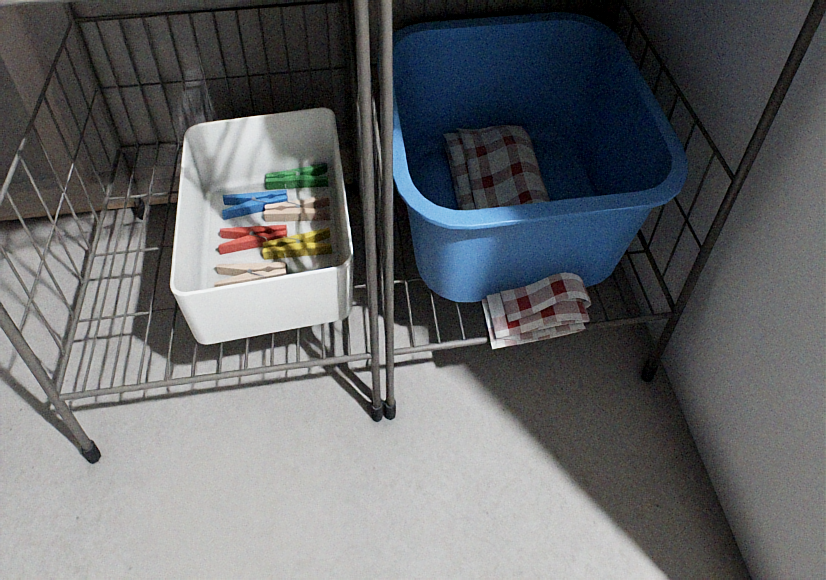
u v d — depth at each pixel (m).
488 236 0.507
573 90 0.685
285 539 0.550
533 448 0.603
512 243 0.519
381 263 0.583
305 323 0.556
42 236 0.763
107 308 0.699
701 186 0.527
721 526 0.560
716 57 0.529
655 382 0.648
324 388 0.640
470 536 0.553
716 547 0.549
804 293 0.446
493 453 0.600
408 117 0.675
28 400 0.629
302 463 0.592
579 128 0.693
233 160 0.658
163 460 0.593
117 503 0.568
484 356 0.665
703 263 0.532
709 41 0.537
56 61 0.569
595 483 0.583
